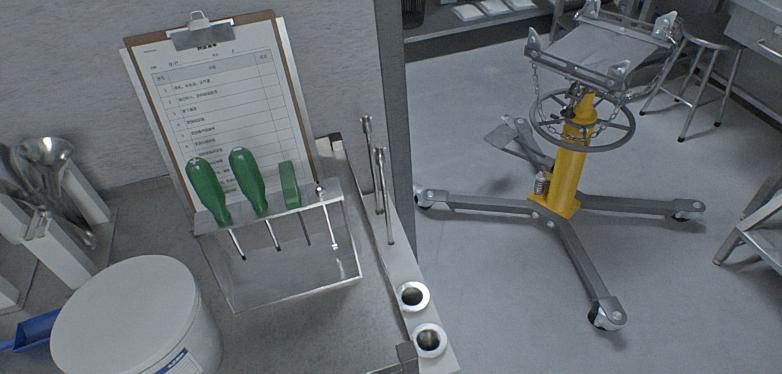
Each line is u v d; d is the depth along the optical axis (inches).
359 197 33.15
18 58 27.01
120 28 27.54
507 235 72.64
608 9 106.54
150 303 21.58
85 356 19.91
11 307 28.26
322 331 26.06
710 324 60.42
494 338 60.94
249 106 29.93
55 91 28.86
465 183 81.12
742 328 59.79
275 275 28.62
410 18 103.10
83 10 26.33
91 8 26.38
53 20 26.23
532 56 52.06
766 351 57.56
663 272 66.27
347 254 29.41
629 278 65.93
